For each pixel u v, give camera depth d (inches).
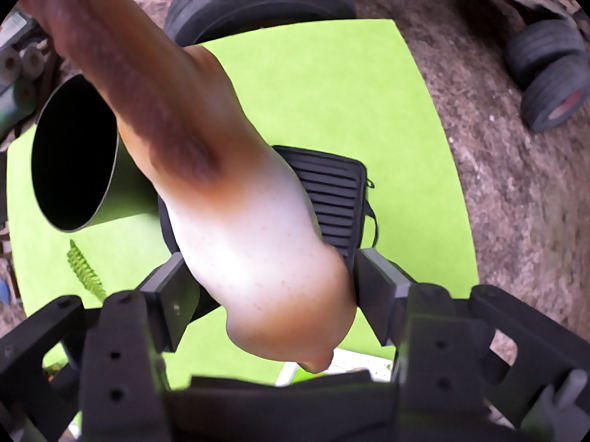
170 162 2.18
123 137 2.36
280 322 3.03
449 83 56.60
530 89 45.19
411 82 25.29
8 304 44.58
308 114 24.23
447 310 2.14
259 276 2.96
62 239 21.78
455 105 56.44
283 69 24.20
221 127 2.43
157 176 2.38
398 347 2.66
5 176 31.55
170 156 2.13
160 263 22.75
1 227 41.97
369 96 24.80
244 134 2.73
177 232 3.21
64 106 12.59
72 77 11.27
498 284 56.02
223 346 22.97
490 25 60.03
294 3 25.23
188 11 23.71
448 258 24.95
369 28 25.19
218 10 23.70
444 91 56.32
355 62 24.84
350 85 24.68
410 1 57.11
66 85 11.47
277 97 24.06
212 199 2.62
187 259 3.29
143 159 2.25
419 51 56.26
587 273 61.07
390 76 25.10
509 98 58.60
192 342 22.74
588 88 33.18
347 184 23.61
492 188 56.56
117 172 11.98
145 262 22.63
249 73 23.92
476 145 56.54
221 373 22.84
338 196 23.76
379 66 25.05
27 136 21.37
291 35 24.40
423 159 25.03
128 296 2.23
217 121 2.38
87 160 17.26
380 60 25.09
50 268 21.47
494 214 56.37
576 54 30.93
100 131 17.34
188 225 2.97
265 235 2.92
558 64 34.14
